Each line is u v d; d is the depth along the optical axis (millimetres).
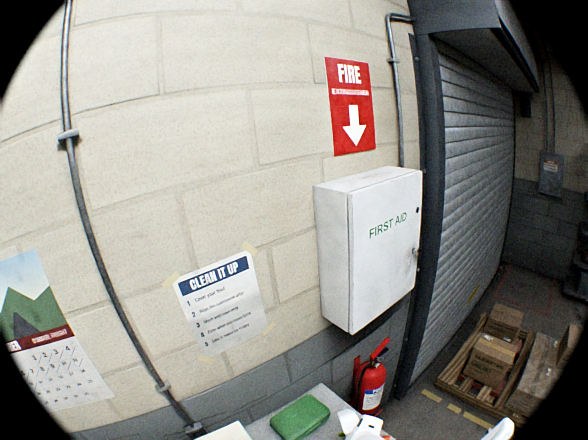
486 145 1557
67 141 385
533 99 2153
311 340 940
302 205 778
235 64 572
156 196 545
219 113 584
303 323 893
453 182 1247
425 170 1120
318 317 931
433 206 1159
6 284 340
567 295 2003
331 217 750
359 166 881
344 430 622
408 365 1515
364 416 611
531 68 1301
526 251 2759
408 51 933
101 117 433
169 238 580
